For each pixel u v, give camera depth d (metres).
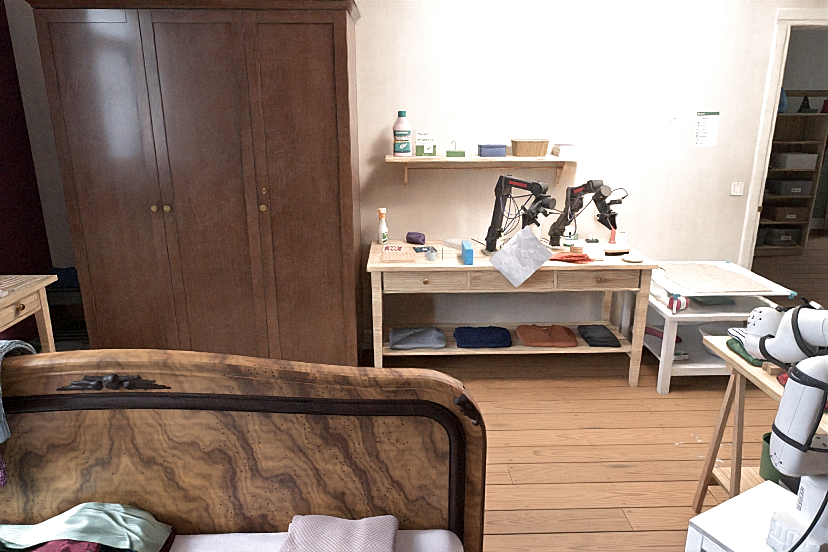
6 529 1.377
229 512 1.426
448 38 3.436
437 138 3.595
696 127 3.623
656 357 3.823
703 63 3.520
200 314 3.245
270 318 3.256
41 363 1.298
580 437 2.912
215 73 2.895
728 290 3.227
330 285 3.221
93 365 1.301
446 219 3.739
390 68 3.473
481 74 3.498
